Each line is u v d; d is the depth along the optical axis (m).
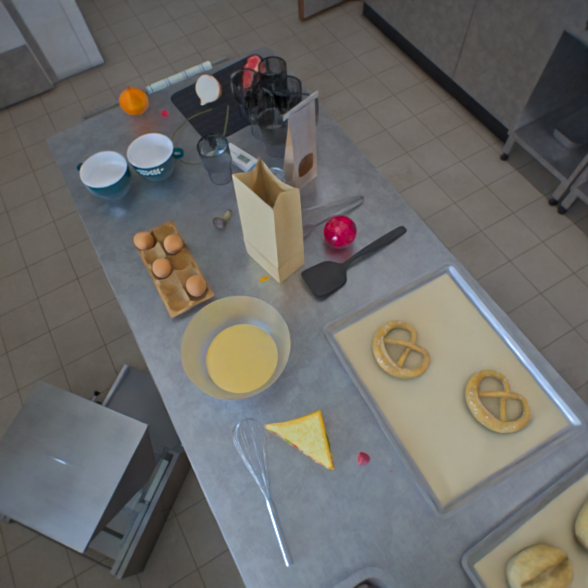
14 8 2.360
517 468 0.834
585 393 1.786
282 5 2.987
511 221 2.157
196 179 1.200
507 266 2.052
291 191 0.828
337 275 1.047
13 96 2.634
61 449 1.322
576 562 0.778
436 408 0.903
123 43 2.893
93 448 1.319
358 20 2.880
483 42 2.117
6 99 2.627
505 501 0.828
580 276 2.012
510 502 0.827
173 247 1.051
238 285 1.053
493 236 2.125
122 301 1.049
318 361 0.963
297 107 0.952
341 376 0.946
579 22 1.604
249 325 0.973
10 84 2.575
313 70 2.693
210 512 1.663
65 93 2.711
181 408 0.932
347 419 0.906
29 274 2.157
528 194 2.221
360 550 0.805
